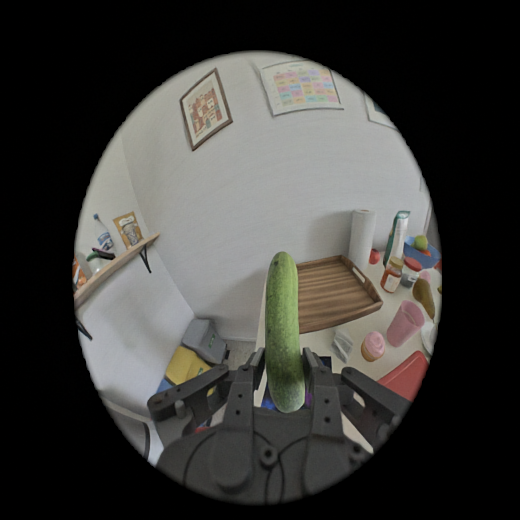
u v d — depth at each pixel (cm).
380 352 11.5
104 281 24.7
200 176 37.9
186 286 82.1
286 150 29.0
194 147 29.2
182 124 22.5
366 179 24.6
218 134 27.3
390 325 13.7
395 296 18.8
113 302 29.8
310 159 28.8
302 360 9.1
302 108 17.3
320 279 39.6
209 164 34.9
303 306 33.5
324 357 20.4
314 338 25.1
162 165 33.1
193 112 19.7
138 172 32.5
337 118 15.8
